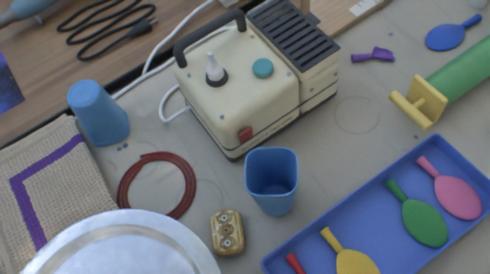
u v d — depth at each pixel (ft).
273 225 1.930
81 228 1.641
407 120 2.106
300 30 2.024
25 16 2.633
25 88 2.492
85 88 2.017
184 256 1.573
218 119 1.814
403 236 1.830
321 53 1.944
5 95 2.481
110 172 2.158
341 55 2.344
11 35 2.719
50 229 1.957
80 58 2.530
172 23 2.607
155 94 2.362
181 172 2.112
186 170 2.100
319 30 1.970
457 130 2.050
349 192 1.964
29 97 2.456
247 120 1.857
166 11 2.662
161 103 2.299
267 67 1.860
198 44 2.501
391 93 2.052
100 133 2.148
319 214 1.930
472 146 2.002
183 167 2.116
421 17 2.407
